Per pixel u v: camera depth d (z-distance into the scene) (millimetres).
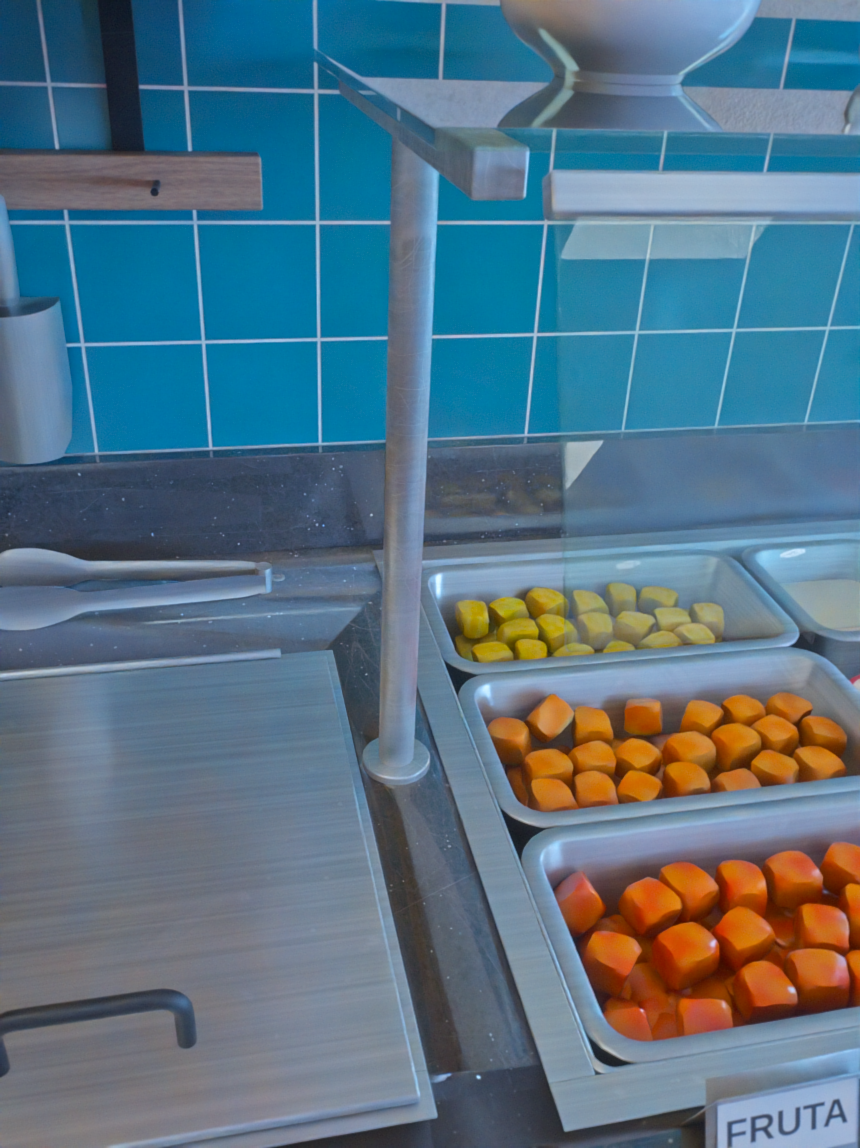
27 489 906
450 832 673
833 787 732
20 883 609
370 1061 519
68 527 932
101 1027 529
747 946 629
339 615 895
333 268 886
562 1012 557
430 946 594
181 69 787
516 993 569
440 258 900
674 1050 545
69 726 735
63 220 823
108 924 586
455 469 984
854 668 945
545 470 1005
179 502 942
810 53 879
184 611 890
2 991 545
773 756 787
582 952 660
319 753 721
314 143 833
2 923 583
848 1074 480
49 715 745
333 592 927
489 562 993
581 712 824
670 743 798
